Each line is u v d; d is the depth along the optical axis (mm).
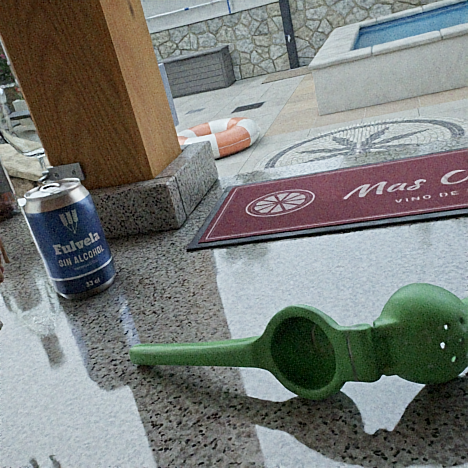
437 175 690
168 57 9827
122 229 758
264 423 367
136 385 439
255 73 9596
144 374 450
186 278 595
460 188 637
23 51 725
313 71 5528
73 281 593
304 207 695
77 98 734
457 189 636
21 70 736
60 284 598
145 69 784
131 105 730
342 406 366
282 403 381
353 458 326
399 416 348
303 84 7694
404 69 5351
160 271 627
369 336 341
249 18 9277
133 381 444
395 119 4828
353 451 331
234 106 7400
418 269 503
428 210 602
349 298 483
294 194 748
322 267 547
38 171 3145
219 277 578
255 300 517
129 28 753
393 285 487
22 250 806
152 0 9538
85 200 583
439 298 345
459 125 4228
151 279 613
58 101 742
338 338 349
